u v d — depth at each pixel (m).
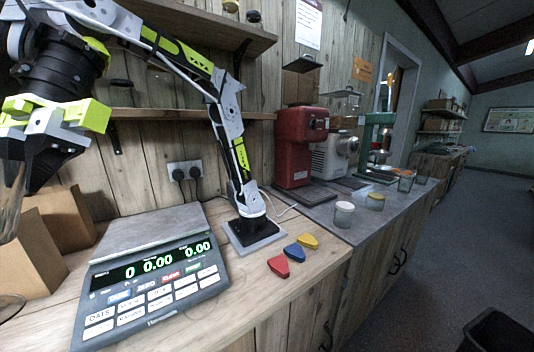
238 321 0.291
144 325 0.262
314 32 0.901
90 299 0.264
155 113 0.459
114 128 0.548
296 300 0.387
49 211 0.390
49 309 0.287
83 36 0.202
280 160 0.866
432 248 1.620
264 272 0.398
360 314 0.825
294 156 0.819
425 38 1.786
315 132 0.732
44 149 0.154
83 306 0.254
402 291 1.190
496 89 4.168
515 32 1.916
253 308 0.315
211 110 0.369
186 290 0.309
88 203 0.562
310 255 0.452
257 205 0.501
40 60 0.159
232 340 0.281
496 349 0.596
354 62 1.154
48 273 0.319
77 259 0.416
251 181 0.466
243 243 0.465
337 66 1.073
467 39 2.264
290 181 0.850
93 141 0.530
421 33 1.698
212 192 0.820
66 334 0.252
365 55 1.209
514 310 0.977
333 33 0.982
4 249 0.260
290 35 0.828
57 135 0.150
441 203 2.615
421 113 2.298
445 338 0.879
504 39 2.012
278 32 0.789
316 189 0.867
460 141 5.014
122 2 0.377
